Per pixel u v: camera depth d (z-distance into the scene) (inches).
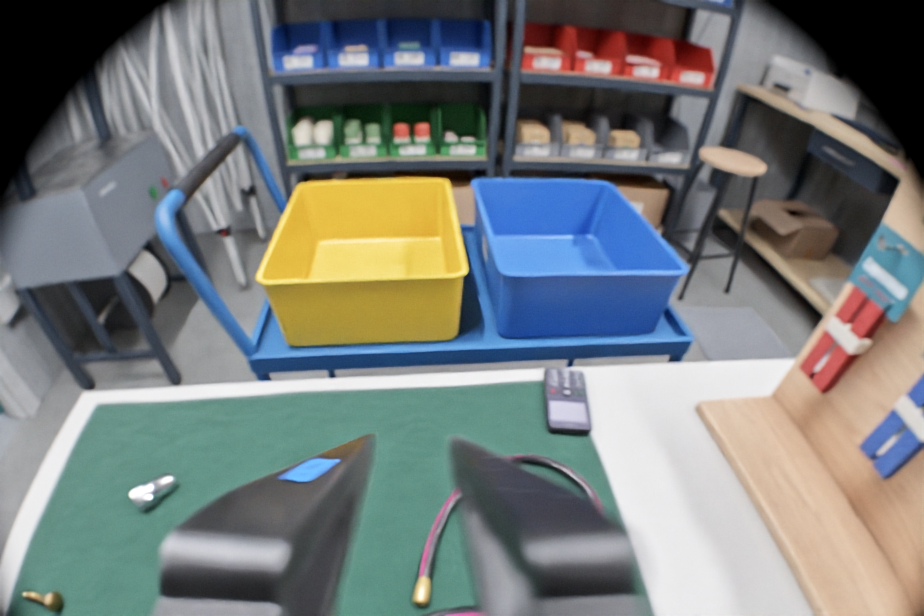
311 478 3.81
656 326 33.34
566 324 31.04
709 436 23.99
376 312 28.55
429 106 83.24
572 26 74.30
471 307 34.11
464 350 29.75
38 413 60.25
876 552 18.41
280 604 2.64
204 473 21.14
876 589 17.15
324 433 23.15
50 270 48.33
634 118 83.55
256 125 84.04
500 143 86.05
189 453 21.91
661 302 30.31
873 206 83.01
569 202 40.17
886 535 18.15
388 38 73.43
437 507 20.42
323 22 70.02
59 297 66.05
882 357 18.06
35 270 47.85
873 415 18.79
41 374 61.95
